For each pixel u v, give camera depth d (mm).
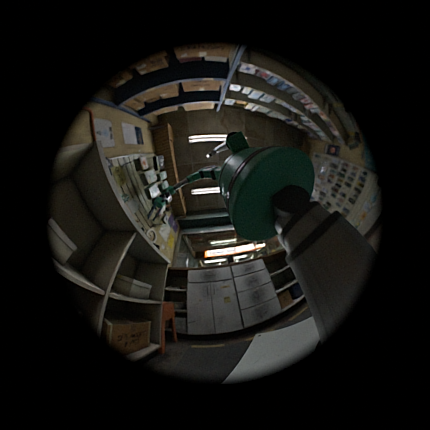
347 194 523
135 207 739
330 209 990
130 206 662
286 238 140
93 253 200
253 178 155
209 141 1434
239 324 451
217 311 589
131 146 566
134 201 724
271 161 133
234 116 1116
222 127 1266
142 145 744
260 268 953
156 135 924
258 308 559
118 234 353
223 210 2440
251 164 154
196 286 823
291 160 130
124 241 319
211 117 1117
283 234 147
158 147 1059
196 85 301
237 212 205
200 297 718
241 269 980
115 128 279
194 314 555
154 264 673
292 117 647
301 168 140
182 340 298
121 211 297
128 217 327
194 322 481
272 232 291
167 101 460
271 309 511
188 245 3025
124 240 324
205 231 2197
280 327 267
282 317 415
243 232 260
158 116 868
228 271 974
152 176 797
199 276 928
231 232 3021
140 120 538
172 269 977
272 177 155
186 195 2147
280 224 168
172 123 1082
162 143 1035
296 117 608
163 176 1090
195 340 324
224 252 3865
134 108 322
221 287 813
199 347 222
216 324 471
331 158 695
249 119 1146
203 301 681
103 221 308
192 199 2241
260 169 144
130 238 341
